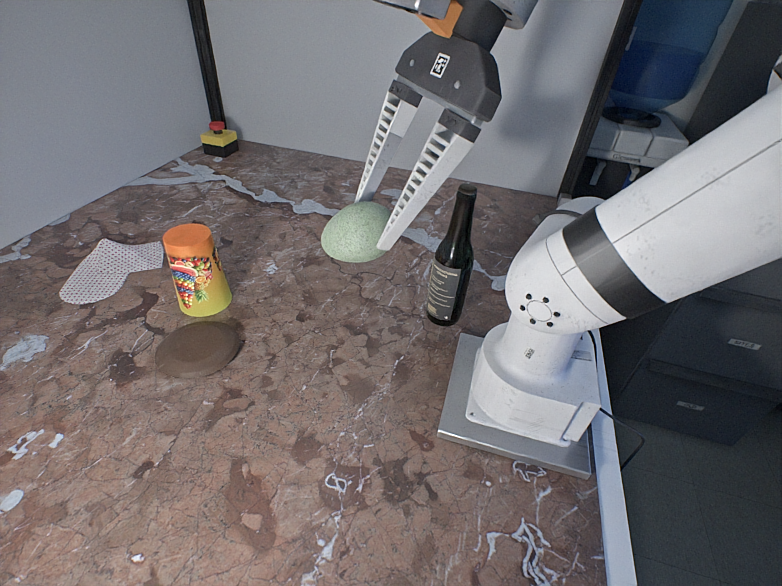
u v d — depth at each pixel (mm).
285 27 1015
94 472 447
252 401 532
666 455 1496
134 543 397
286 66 1072
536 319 319
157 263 737
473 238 890
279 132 1191
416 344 633
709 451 1521
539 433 498
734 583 1184
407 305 702
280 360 589
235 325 636
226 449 479
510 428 506
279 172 1078
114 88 882
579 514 451
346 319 665
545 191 1084
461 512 443
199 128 1159
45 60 739
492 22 314
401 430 516
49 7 725
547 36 882
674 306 1298
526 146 1029
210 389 542
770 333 1231
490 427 511
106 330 608
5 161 715
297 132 1176
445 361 610
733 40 1321
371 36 975
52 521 406
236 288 704
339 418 522
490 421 512
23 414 493
